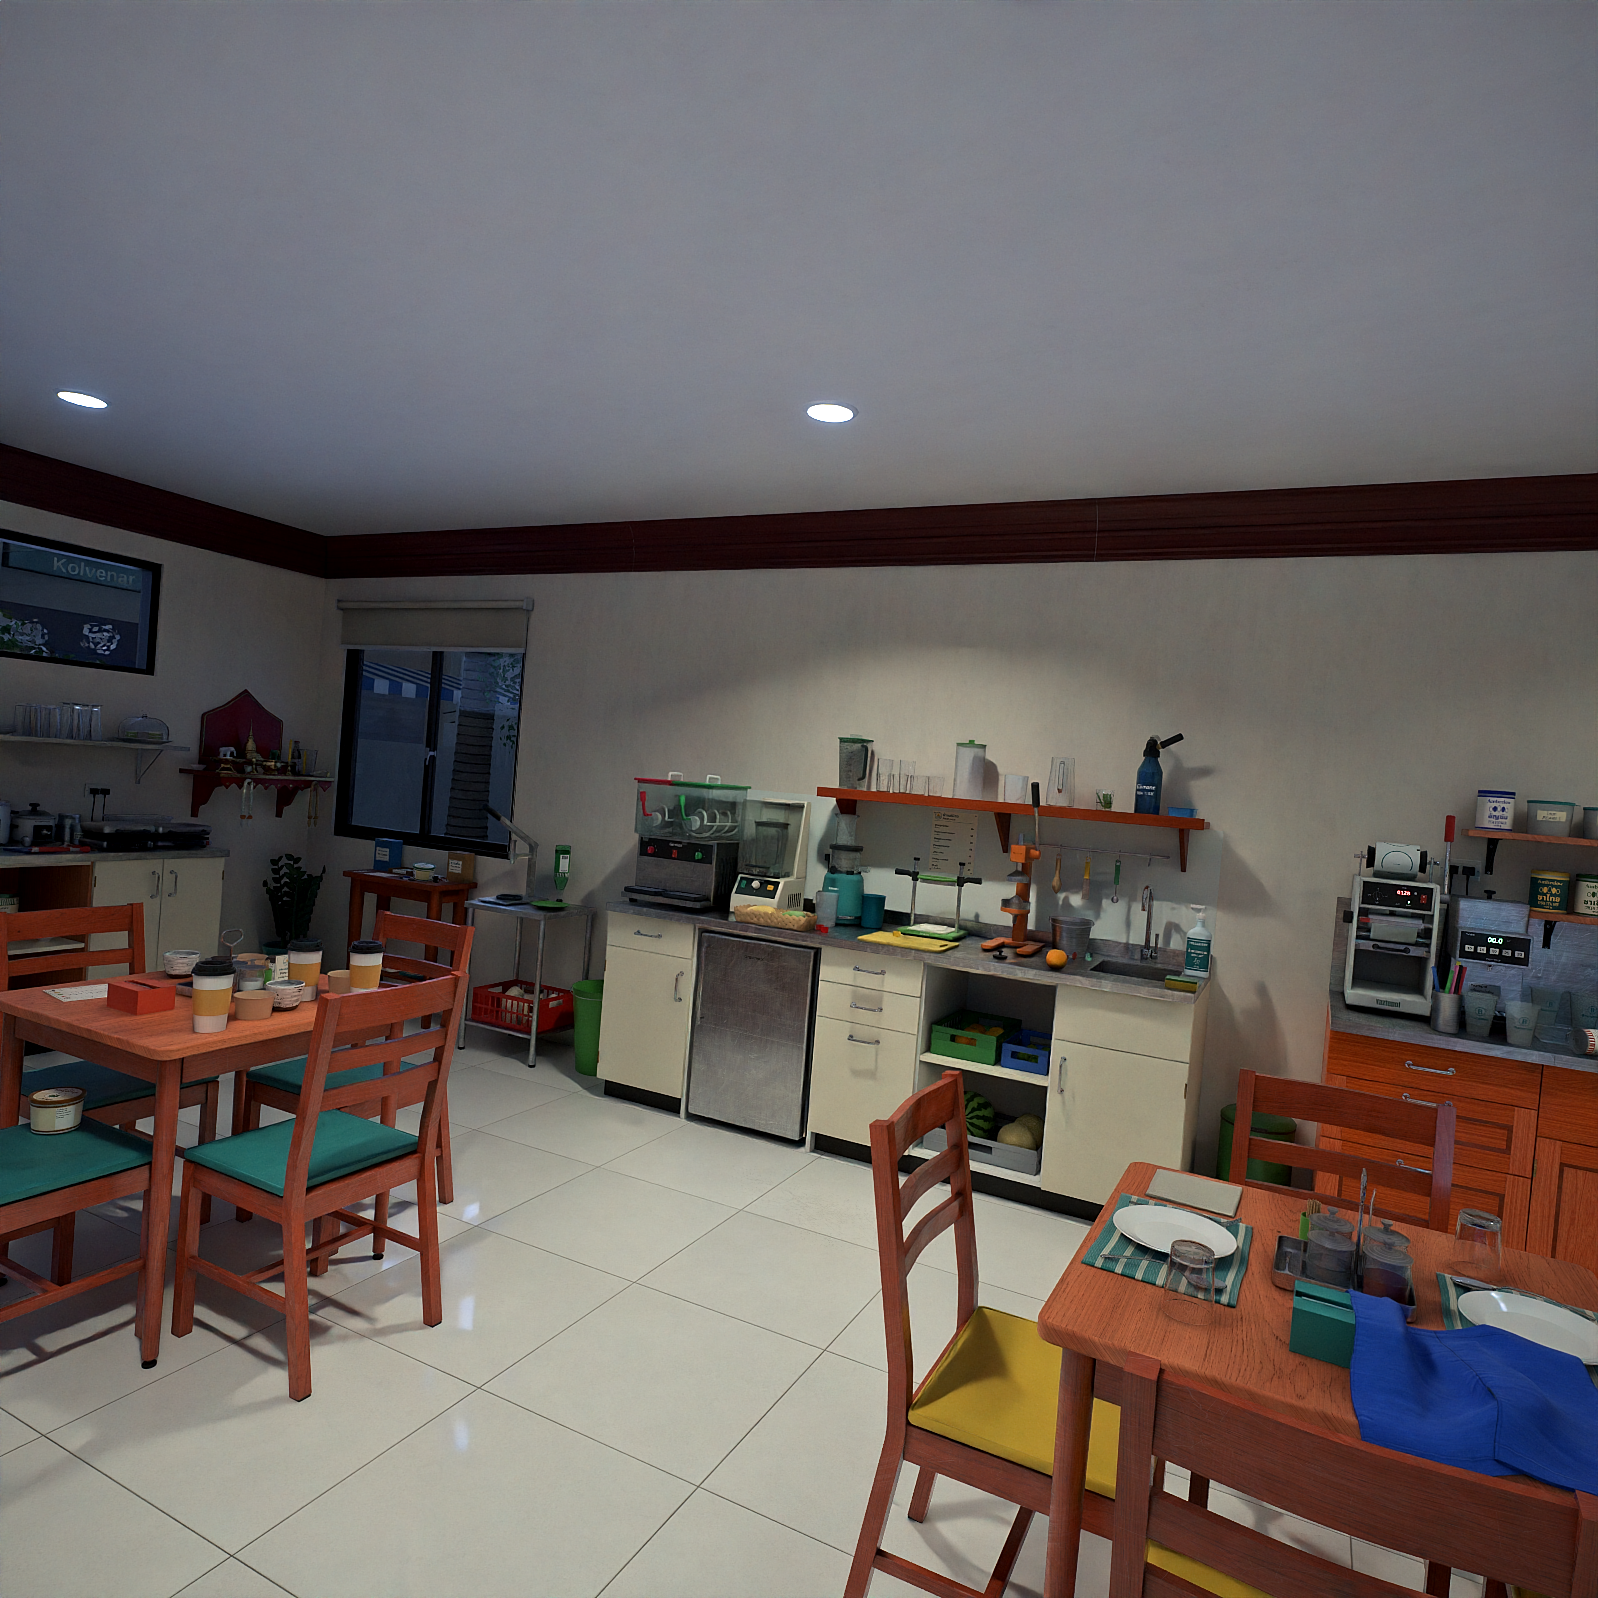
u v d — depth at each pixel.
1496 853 3.485
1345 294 2.318
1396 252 2.132
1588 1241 2.900
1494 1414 1.192
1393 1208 3.114
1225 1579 1.338
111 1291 2.633
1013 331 2.637
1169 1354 1.333
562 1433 2.220
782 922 4.055
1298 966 3.749
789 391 3.170
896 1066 3.830
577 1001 4.756
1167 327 2.547
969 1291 1.999
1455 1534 0.898
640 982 4.354
